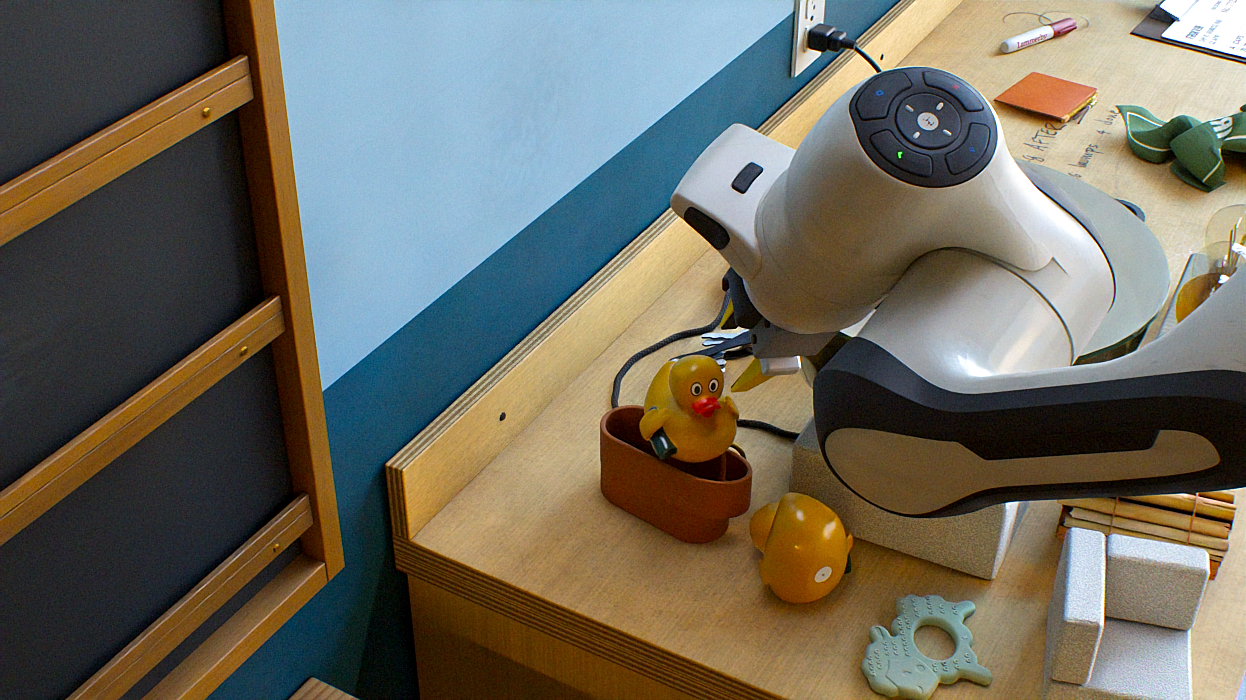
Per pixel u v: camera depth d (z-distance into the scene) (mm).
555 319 1337
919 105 738
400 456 1184
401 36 1042
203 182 892
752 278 871
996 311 743
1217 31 2010
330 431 1107
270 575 1068
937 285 757
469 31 1112
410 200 1110
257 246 953
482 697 1288
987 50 1965
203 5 849
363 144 1041
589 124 1311
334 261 1051
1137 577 1073
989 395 688
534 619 1178
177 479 950
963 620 1138
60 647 899
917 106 738
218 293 933
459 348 1232
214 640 1025
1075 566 1061
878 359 737
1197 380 609
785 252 829
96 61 792
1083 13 2067
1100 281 771
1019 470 694
